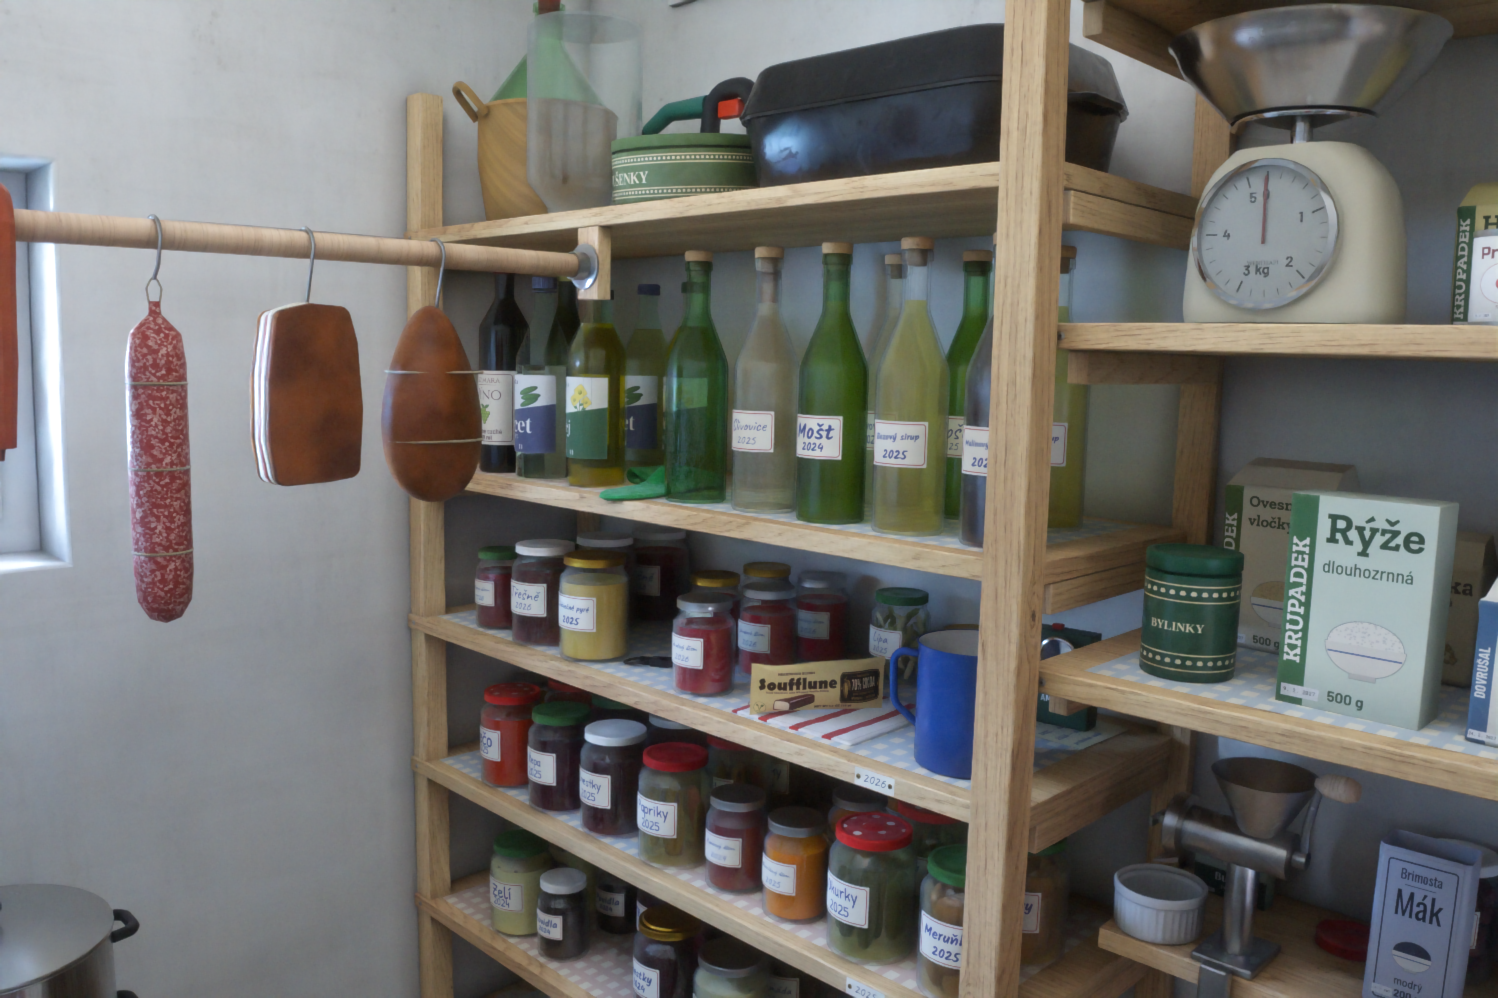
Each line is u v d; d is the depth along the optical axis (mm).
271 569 1640
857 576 1608
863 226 1353
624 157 1371
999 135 1071
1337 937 1104
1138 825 1335
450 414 1266
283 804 1686
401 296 1740
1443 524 840
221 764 1614
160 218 1484
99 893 1510
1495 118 1028
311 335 1164
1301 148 925
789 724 1289
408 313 1743
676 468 1527
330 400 1186
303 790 1706
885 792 1150
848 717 1323
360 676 1755
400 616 1794
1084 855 1387
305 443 1171
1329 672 897
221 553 1587
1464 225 936
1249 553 1086
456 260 1283
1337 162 903
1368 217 892
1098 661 1047
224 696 1609
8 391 964
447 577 1847
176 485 1081
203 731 1592
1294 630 916
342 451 1201
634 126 1868
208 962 1625
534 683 1848
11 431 973
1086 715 1282
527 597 1602
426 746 1802
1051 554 1078
